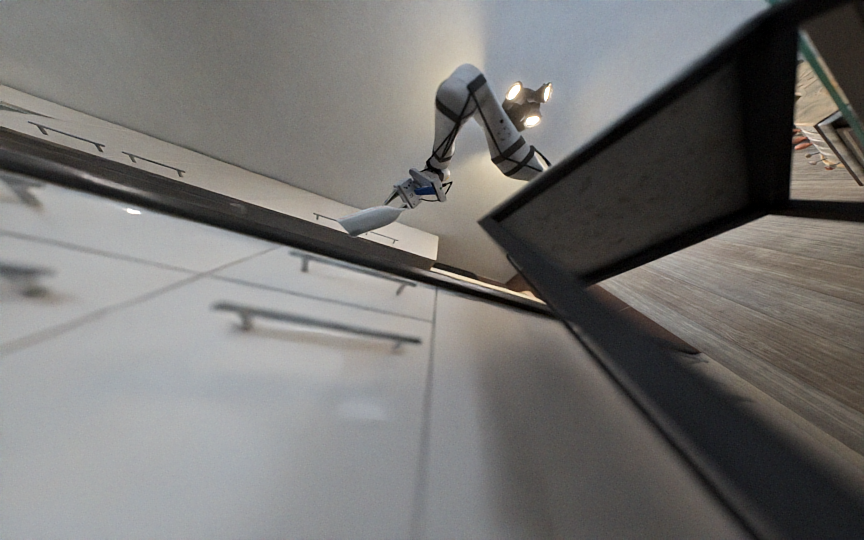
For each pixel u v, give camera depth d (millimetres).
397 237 1139
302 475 116
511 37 815
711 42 824
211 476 104
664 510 177
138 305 161
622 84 918
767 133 237
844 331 469
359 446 137
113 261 185
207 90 933
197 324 165
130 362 130
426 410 180
